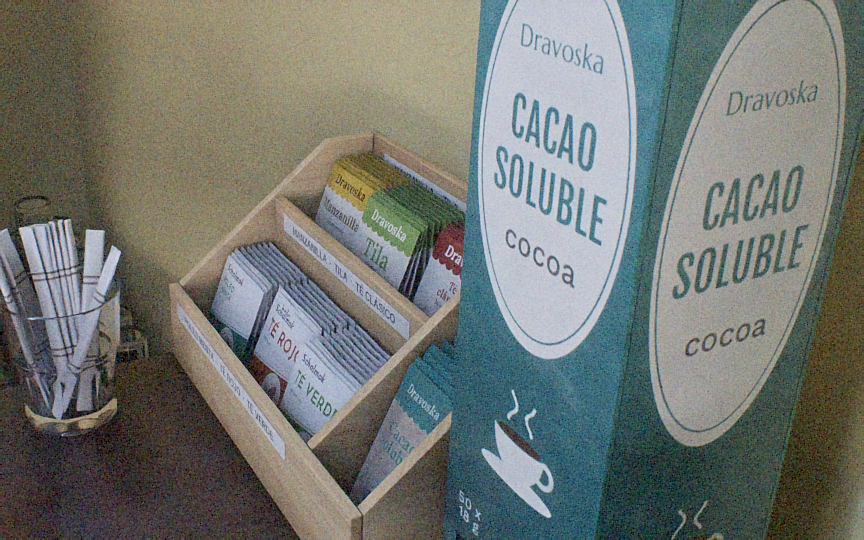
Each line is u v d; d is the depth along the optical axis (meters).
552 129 0.362
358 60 0.849
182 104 1.307
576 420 0.381
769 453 0.416
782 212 0.360
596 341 0.361
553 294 0.379
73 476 0.590
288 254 0.693
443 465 0.489
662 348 0.359
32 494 0.575
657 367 0.361
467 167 0.728
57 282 0.624
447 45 0.723
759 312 0.376
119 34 1.525
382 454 0.524
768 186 0.351
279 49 0.993
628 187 0.332
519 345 0.406
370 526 0.483
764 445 0.412
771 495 0.430
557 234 0.370
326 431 0.526
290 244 0.686
